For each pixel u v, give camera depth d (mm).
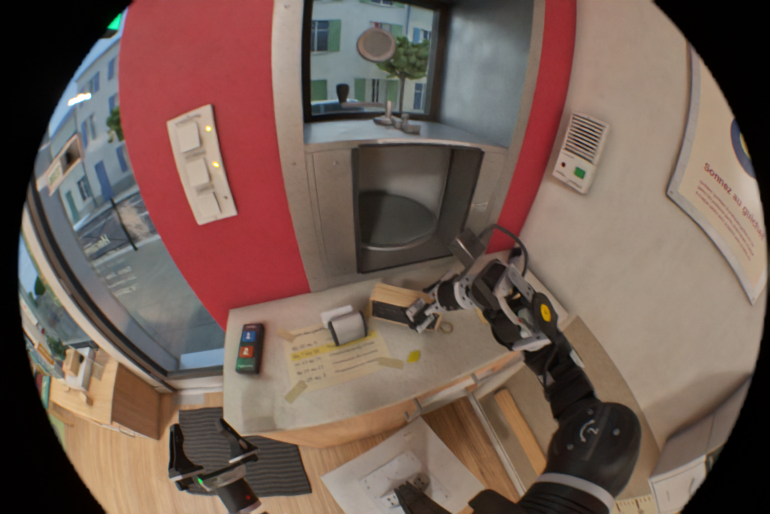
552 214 546
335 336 389
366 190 839
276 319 469
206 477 134
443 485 533
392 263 580
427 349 446
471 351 445
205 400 973
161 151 194
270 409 323
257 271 433
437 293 374
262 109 241
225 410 298
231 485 148
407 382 392
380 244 611
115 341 498
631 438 74
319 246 454
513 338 306
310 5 283
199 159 234
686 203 154
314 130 423
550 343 276
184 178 241
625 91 196
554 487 91
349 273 539
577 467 93
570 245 508
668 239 224
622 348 361
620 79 188
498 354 439
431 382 393
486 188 503
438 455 620
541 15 184
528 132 418
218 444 792
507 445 856
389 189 852
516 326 292
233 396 323
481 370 575
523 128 404
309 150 317
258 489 668
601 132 299
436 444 652
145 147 170
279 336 438
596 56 206
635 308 328
